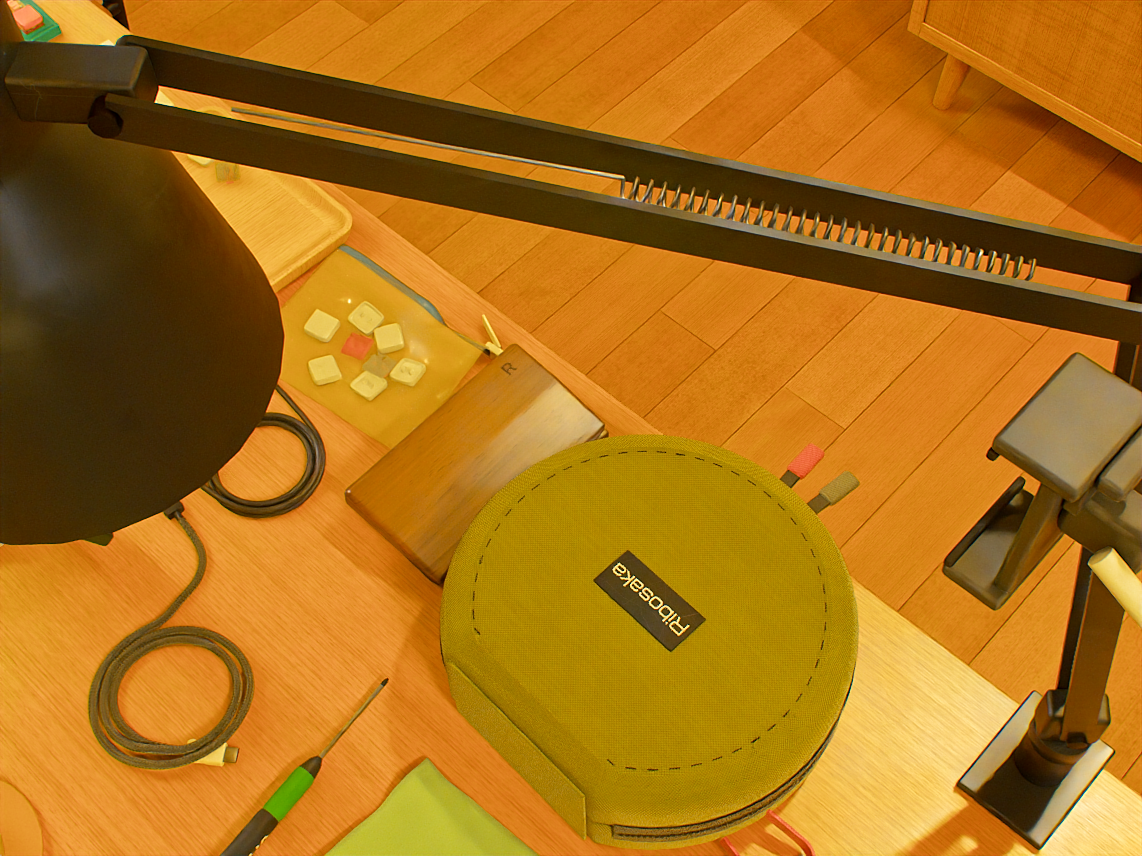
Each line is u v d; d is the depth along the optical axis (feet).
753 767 2.161
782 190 1.376
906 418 5.581
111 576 2.610
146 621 2.560
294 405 2.787
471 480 2.603
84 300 1.379
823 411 5.605
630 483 2.420
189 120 1.268
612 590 2.309
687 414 5.610
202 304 1.500
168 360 1.473
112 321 1.404
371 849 2.319
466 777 2.396
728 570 2.329
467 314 2.912
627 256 6.039
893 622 2.531
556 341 5.811
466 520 2.574
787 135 6.391
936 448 5.505
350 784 2.393
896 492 5.405
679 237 1.335
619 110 6.493
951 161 6.289
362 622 2.551
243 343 1.574
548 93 6.559
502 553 2.353
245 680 2.496
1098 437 1.275
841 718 2.438
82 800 2.387
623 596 2.303
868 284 1.365
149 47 1.300
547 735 2.196
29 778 2.409
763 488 2.410
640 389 5.677
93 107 1.271
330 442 2.755
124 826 2.362
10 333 1.361
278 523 2.662
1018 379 5.668
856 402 5.625
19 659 2.526
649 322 5.853
